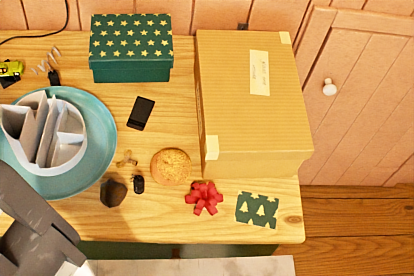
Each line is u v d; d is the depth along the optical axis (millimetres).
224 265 780
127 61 908
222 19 1029
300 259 1627
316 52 1108
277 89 867
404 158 1604
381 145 1516
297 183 907
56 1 959
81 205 833
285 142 813
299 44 1088
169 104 962
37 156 799
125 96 959
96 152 882
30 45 997
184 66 1015
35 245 405
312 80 1204
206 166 842
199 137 919
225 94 848
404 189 1816
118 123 926
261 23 1042
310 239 1668
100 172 856
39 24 1016
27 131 778
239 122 822
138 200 852
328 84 1179
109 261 760
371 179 1745
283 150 804
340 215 1728
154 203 853
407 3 983
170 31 952
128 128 923
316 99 1279
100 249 912
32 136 809
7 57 975
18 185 386
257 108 841
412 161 1625
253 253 956
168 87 982
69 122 903
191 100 973
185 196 849
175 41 1047
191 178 886
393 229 1723
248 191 887
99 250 917
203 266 775
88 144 888
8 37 1002
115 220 828
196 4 987
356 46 1090
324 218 1715
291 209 878
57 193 832
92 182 839
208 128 808
